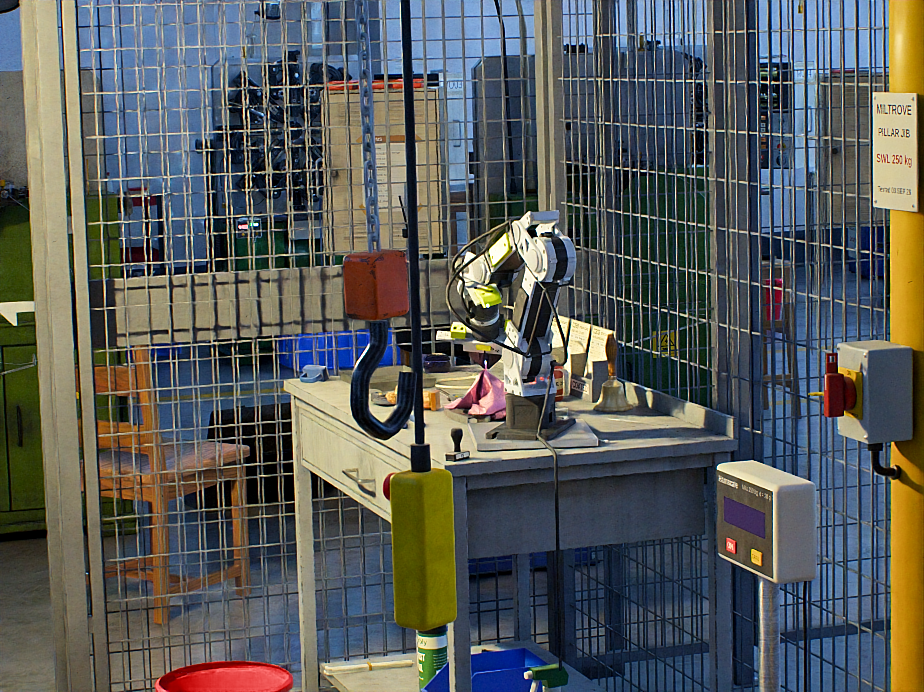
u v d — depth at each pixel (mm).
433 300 5607
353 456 4857
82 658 5340
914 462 3125
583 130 8568
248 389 11321
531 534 4312
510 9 15524
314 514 8258
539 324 4374
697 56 13083
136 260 13313
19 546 7850
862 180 8994
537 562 7243
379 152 8328
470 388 4686
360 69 2227
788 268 9929
